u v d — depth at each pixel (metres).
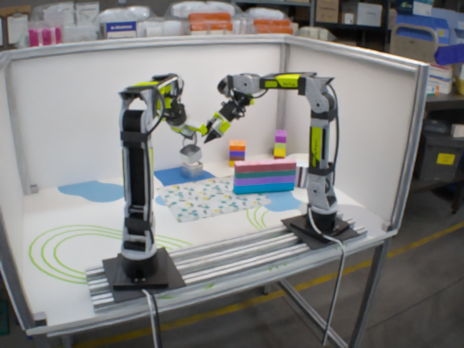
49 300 0.941
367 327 2.006
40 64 1.345
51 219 1.314
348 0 4.794
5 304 2.007
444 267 2.470
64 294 0.969
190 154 1.317
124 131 0.886
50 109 1.425
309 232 1.193
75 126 1.493
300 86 1.097
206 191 1.544
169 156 1.720
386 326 2.002
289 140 1.862
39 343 0.875
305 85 1.087
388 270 2.474
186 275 1.025
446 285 2.290
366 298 1.446
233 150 1.733
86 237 1.224
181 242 1.220
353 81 1.398
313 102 1.090
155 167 1.711
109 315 0.921
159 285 0.960
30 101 1.379
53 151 1.490
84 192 1.512
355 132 1.437
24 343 1.800
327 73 1.525
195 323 2.050
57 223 1.292
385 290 2.288
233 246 1.188
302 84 1.091
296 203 1.470
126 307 0.943
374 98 1.316
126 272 0.980
